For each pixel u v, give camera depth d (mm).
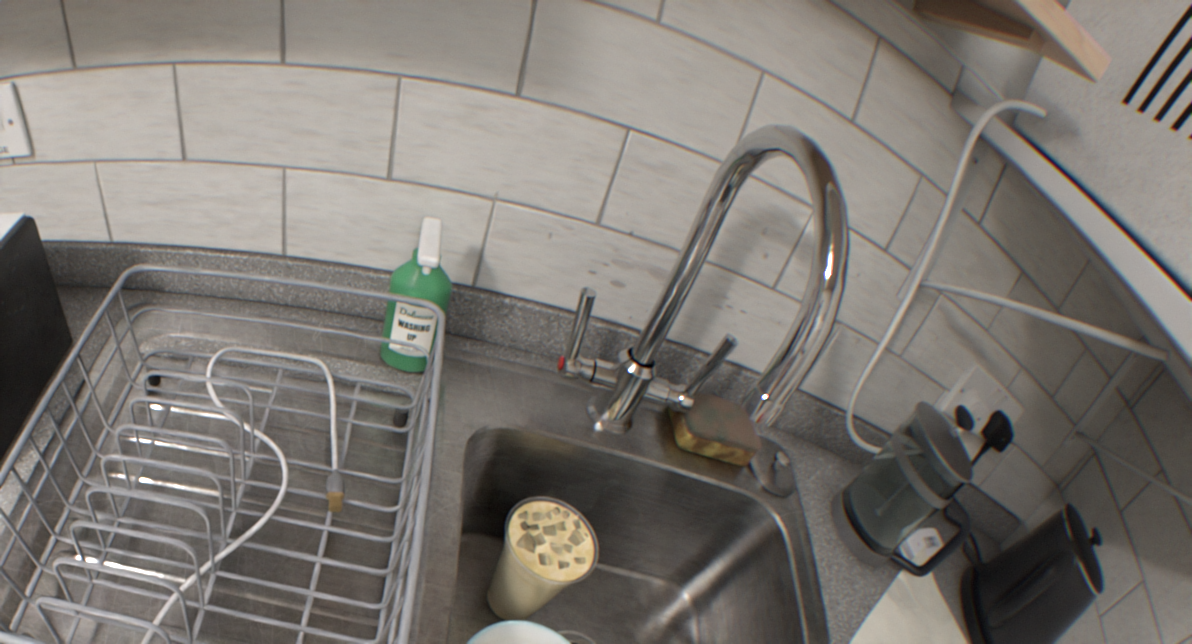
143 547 517
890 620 427
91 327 477
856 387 409
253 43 408
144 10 394
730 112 310
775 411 275
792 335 241
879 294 355
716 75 289
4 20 411
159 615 453
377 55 392
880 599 439
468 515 668
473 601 658
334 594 486
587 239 475
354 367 600
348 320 637
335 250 579
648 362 474
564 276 518
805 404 502
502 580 594
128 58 439
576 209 454
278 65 423
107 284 685
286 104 453
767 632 489
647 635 624
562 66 347
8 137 524
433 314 520
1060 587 244
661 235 439
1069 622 237
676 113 337
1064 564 222
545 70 356
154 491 544
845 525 467
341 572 495
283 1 369
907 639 415
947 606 425
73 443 569
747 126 312
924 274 299
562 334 570
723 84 292
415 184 491
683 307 490
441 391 578
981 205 190
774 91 270
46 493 543
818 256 208
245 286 642
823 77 228
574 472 573
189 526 524
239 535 517
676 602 640
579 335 484
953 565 448
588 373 512
